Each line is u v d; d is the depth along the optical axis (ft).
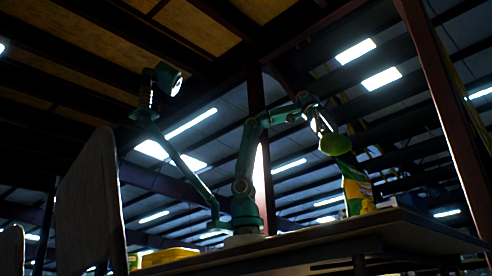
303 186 52.135
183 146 41.518
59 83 11.413
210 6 8.673
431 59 6.243
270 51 9.316
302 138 40.030
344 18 24.889
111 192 1.643
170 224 67.470
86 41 9.894
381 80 31.716
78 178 2.075
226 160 43.876
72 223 2.146
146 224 67.465
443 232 2.761
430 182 11.417
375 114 35.992
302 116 4.114
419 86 9.848
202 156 43.641
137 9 9.014
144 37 9.506
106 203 1.642
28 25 9.150
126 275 1.545
